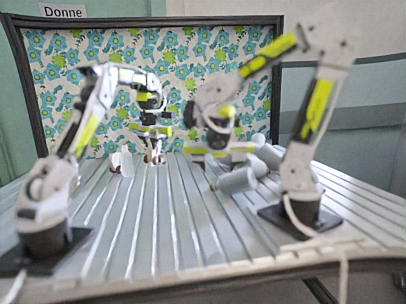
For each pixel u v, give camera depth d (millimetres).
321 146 1691
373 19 1522
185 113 589
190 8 1364
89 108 553
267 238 539
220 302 1265
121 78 669
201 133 1367
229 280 497
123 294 459
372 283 1365
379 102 1668
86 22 1121
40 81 1196
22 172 1566
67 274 444
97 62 1209
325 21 442
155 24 1155
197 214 658
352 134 1701
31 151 1541
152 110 839
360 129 1700
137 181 932
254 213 626
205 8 1374
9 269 452
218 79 535
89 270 467
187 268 460
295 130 509
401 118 1699
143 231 591
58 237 486
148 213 678
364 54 1569
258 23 1217
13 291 404
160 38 1220
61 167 506
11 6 1351
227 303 1257
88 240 540
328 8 440
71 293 432
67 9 1377
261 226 574
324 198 714
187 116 588
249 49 1293
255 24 1229
